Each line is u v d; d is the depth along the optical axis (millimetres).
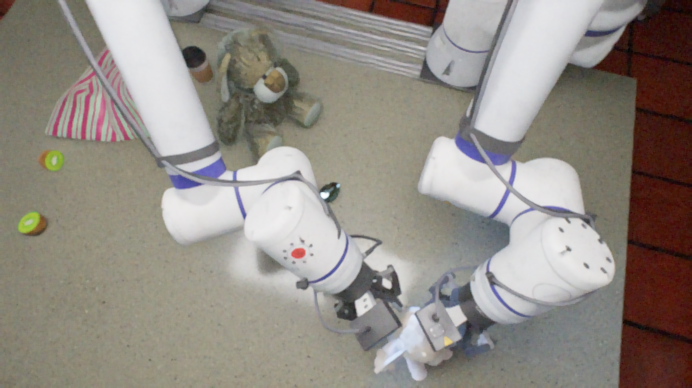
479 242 896
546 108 1012
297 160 615
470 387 796
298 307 853
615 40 744
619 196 929
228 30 1097
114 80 939
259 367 814
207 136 552
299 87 1044
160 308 857
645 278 1604
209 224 576
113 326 845
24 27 1126
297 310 851
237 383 804
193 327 842
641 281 1600
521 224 516
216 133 1001
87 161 979
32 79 1065
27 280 881
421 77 1009
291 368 812
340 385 800
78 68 1075
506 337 827
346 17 1093
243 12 1105
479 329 603
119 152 987
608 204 923
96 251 902
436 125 1000
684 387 1468
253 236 476
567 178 550
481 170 530
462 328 626
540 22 404
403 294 860
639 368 1491
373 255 890
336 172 960
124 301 863
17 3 1157
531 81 440
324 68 1064
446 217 917
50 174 969
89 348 831
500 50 453
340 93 1036
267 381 805
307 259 499
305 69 1064
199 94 1041
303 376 807
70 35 1114
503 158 518
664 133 1826
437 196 579
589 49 770
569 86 1034
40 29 1123
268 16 1090
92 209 936
